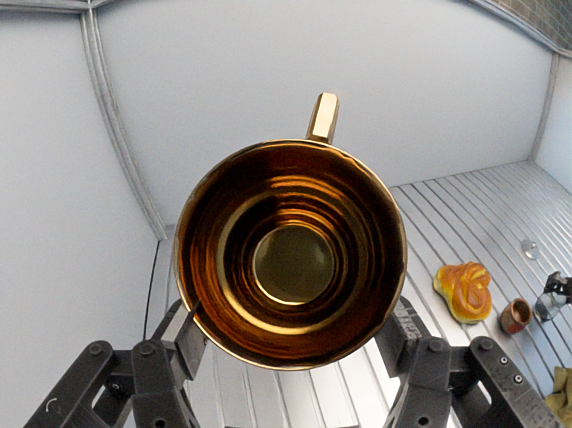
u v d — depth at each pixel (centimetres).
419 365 5.3
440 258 49.9
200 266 10.1
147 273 51.0
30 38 14.2
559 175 64.8
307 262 19.4
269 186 12.5
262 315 16.9
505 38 43.3
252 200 13.2
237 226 15.9
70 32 23.3
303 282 19.0
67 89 26.3
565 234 44.1
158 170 53.0
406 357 6.4
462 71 50.8
